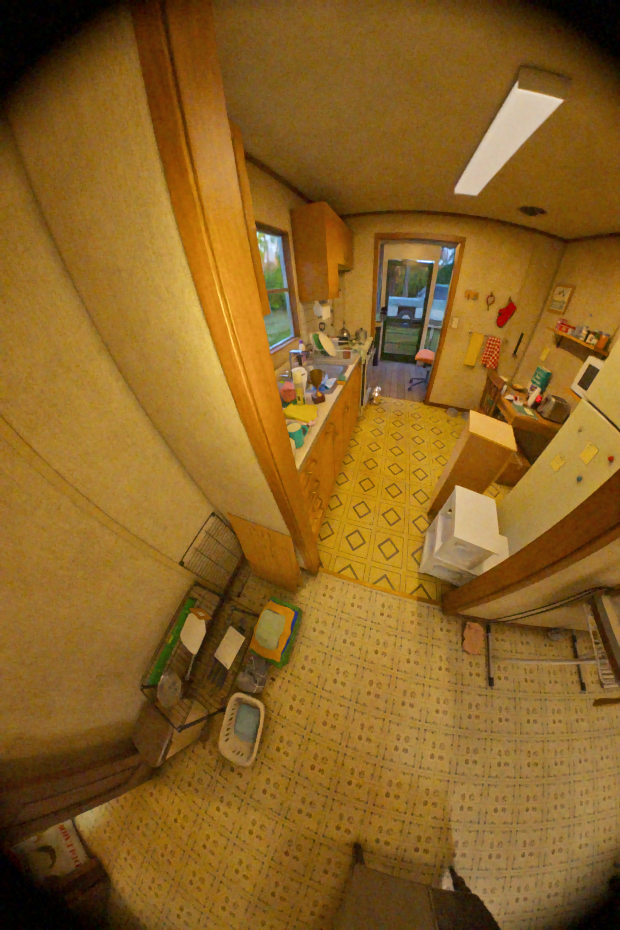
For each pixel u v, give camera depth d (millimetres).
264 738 746
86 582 442
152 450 674
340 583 1329
